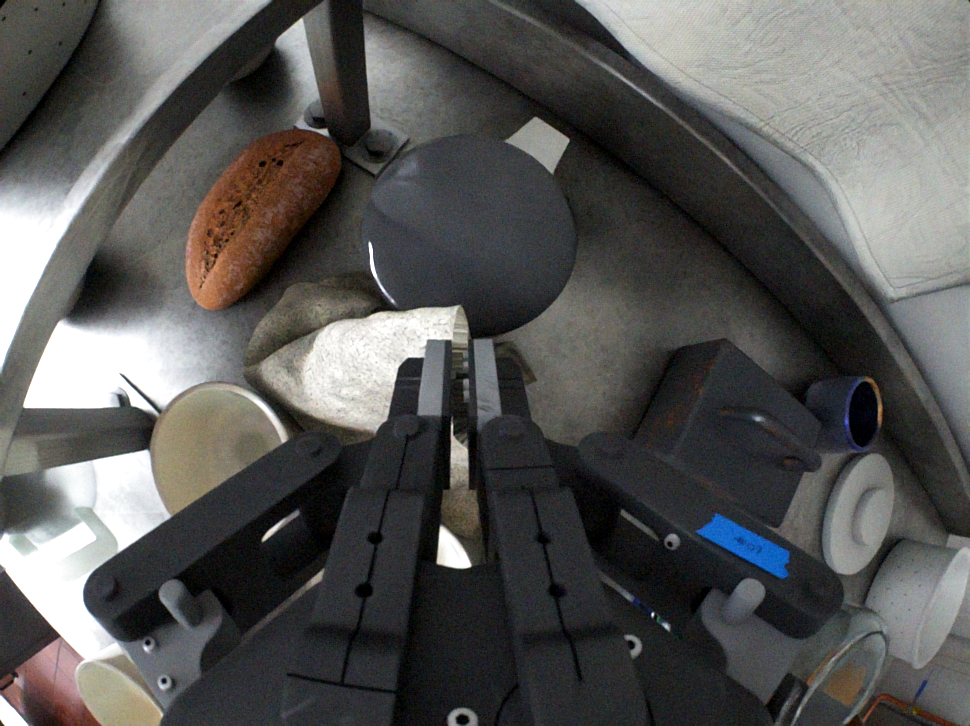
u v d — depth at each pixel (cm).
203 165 28.6
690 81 18.1
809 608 5.3
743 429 27.5
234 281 25.9
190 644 5.2
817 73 13.6
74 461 17.6
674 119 26.6
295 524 9.1
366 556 5.9
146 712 21.7
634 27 17.4
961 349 25.1
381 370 16.8
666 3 14.9
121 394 26.0
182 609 5.3
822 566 5.9
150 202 27.7
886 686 106.5
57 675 80.3
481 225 17.1
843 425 29.0
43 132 11.1
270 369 21.8
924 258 16.0
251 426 27.3
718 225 33.2
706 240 34.9
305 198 26.8
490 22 27.1
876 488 34.5
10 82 8.3
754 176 27.1
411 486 7.8
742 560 6.3
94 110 11.7
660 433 29.1
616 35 18.6
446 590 6.1
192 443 24.7
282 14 13.1
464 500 28.8
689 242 34.6
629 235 33.6
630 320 33.1
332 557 5.8
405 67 31.7
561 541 6.2
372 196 17.0
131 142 11.0
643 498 7.6
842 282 28.1
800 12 11.2
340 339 17.4
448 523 28.5
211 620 5.7
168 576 5.5
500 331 17.5
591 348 32.4
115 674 21.9
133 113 10.8
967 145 10.1
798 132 17.8
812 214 29.1
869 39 10.1
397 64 31.7
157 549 5.9
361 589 5.5
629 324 33.1
